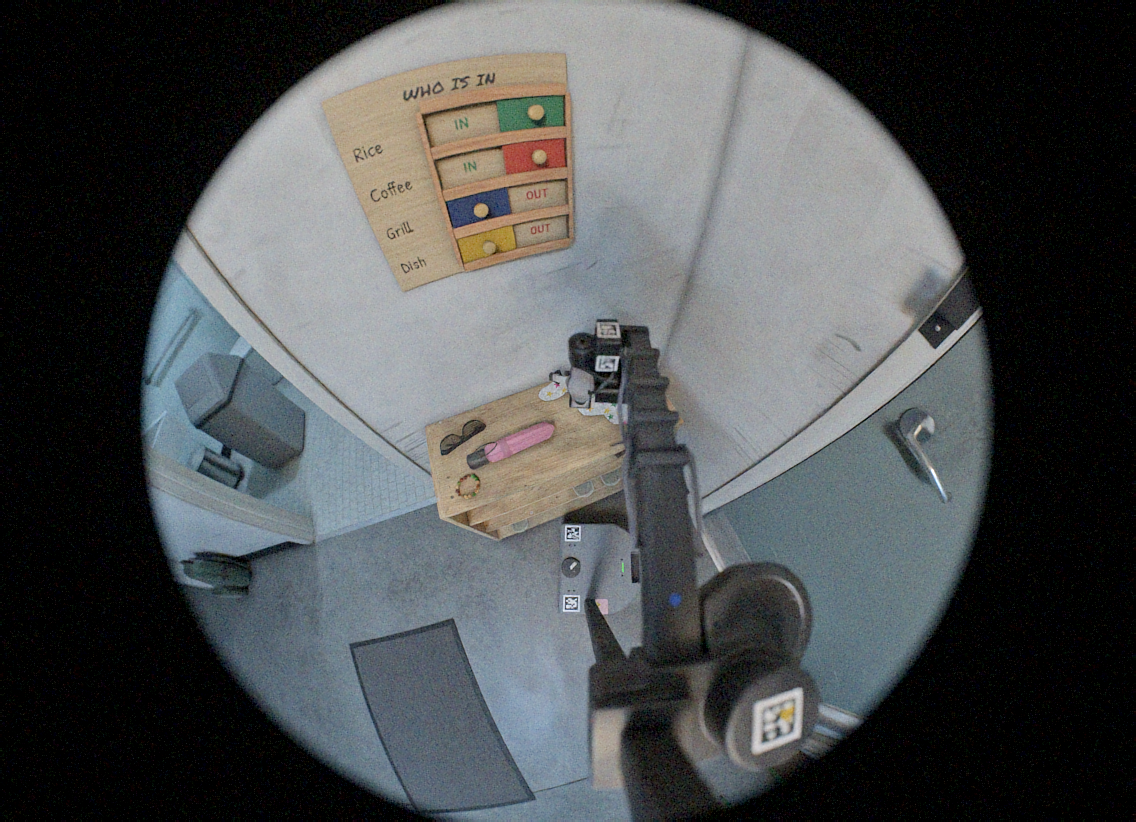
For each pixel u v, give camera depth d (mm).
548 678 817
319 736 527
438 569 1049
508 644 891
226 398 826
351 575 1003
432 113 228
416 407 693
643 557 244
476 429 750
